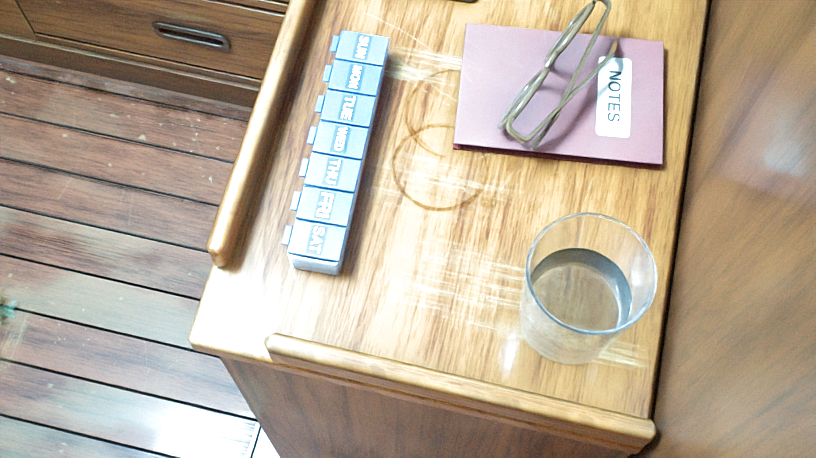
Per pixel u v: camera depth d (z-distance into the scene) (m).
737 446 0.454
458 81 0.743
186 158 1.524
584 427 0.618
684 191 0.721
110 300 1.433
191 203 1.494
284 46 0.719
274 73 0.710
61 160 1.522
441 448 0.815
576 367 0.657
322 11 0.767
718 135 0.646
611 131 0.715
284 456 1.054
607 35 0.760
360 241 0.692
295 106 0.734
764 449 0.415
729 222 0.564
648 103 0.725
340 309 0.672
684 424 0.565
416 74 0.745
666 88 0.741
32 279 1.446
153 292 1.438
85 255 1.461
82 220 1.482
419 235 0.694
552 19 0.765
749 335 0.474
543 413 0.617
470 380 0.625
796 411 0.387
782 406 0.405
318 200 0.677
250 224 0.696
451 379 0.622
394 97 0.737
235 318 0.669
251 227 0.695
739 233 0.536
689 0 0.773
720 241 0.576
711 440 0.500
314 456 1.007
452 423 0.722
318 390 0.727
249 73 1.477
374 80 0.714
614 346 0.662
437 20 0.765
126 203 1.494
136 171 1.515
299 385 0.727
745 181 0.548
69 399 1.376
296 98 0.737
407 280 0.680
